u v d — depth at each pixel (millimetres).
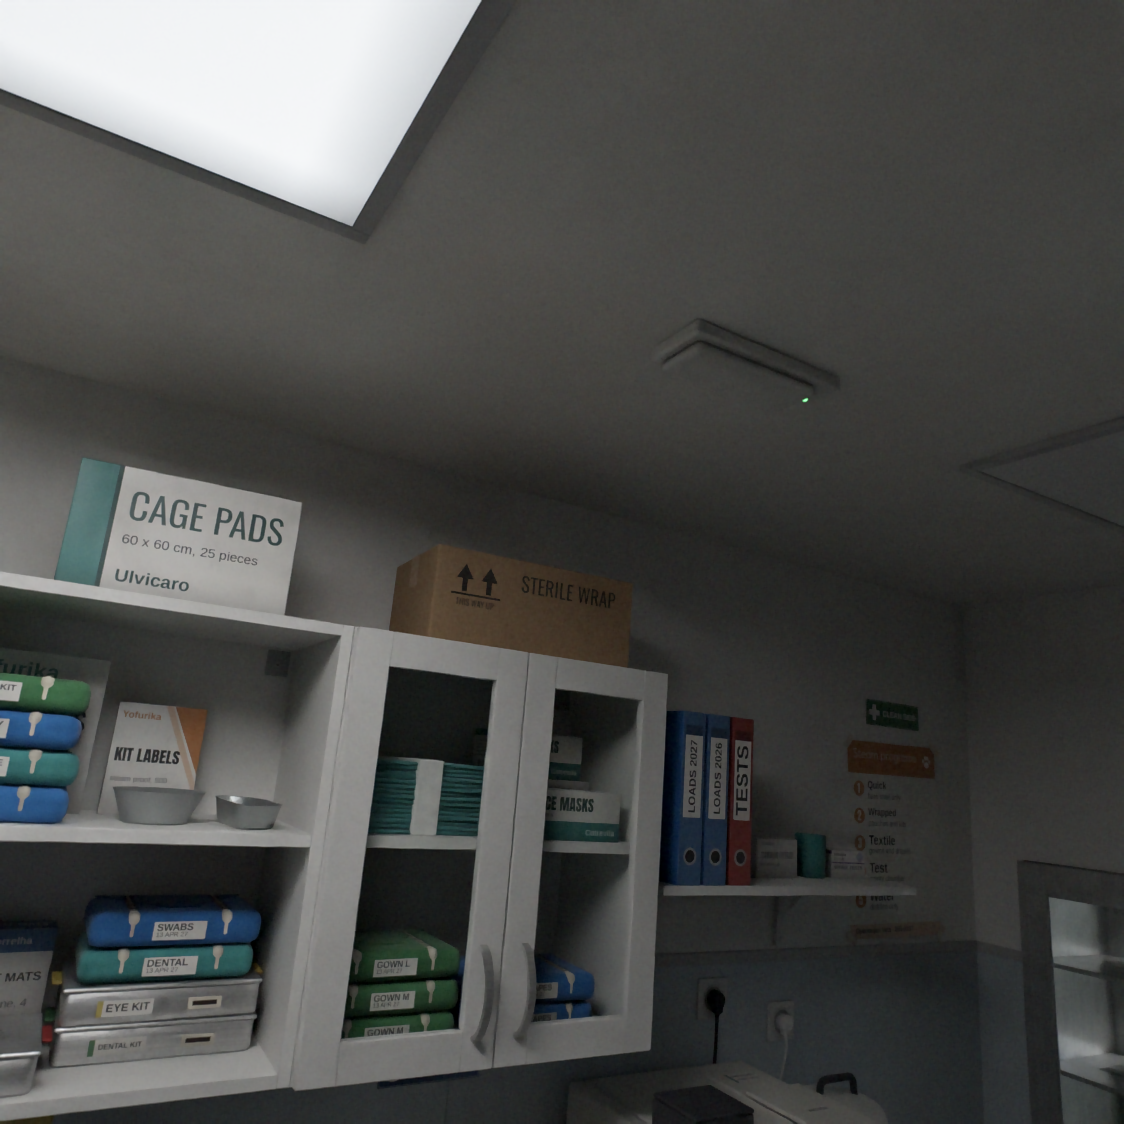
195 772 1336
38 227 1013
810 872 1841
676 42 686
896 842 2254
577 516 1907
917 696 2405
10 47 733
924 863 2298
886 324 1071
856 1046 2058
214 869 1395
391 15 669
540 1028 1311
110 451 1435
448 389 1362
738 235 920
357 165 842
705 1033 1842
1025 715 2353
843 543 2032
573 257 984
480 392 1364
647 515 1938
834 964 2067
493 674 1373
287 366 1328
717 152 801
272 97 764
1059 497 1585
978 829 2409
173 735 1330
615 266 994
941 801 2381
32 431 1381
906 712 2364
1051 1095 2086
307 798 1268
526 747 1381
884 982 2142
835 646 2267
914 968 2206
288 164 849
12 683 1076
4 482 1349
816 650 2228
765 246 935
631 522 1984
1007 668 2424
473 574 1446
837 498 1722
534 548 1834
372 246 994
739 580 2129
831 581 2303
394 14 668
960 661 2534
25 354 1363
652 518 1958
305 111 777
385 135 799
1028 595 2388
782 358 1158
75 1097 1016
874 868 2195
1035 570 2130
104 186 926
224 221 970
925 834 2320
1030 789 2303
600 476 1707
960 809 2417
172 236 1008
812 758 2153
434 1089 1526
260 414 1530
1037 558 2025
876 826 2225
